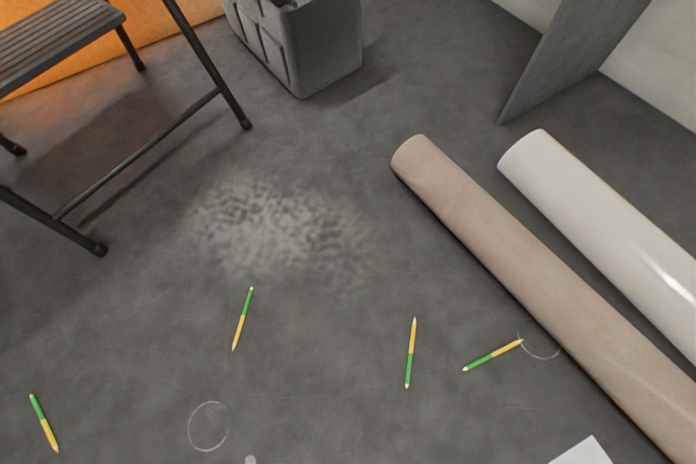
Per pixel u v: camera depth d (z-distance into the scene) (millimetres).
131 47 855
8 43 634
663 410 425
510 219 551
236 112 767
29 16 670
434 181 601
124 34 814
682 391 423
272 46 757
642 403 439
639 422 453
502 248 535
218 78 701
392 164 667
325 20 712
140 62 908
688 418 413
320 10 687
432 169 606
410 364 543
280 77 836
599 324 466
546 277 502
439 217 621
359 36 803
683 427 414
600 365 466
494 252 544
